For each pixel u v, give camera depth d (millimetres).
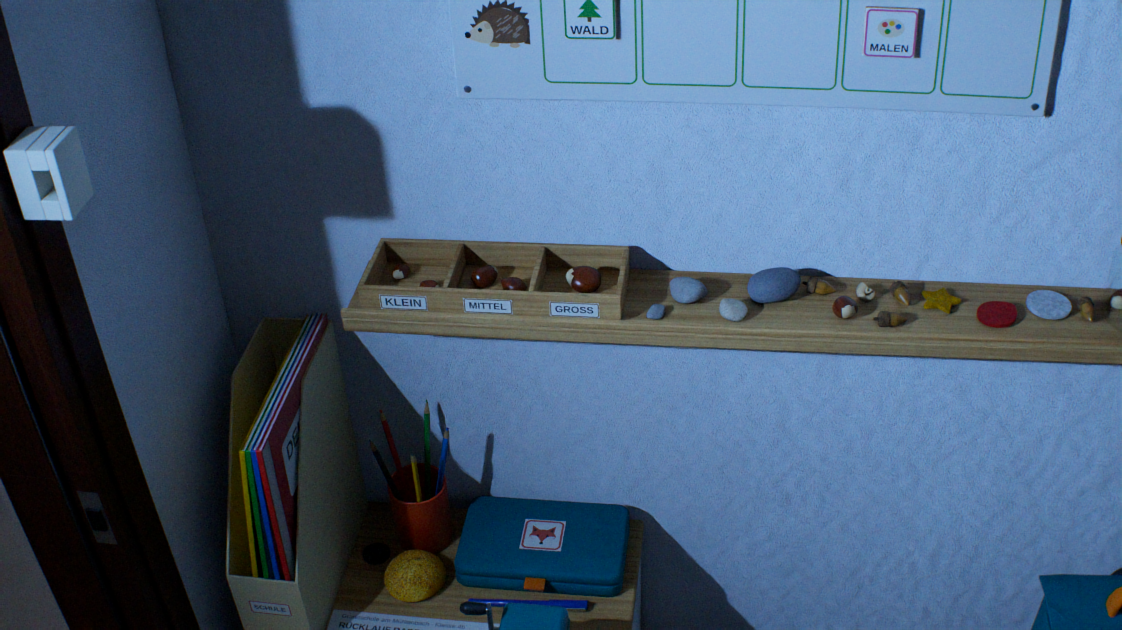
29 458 1096
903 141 1176
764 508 1493
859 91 1143
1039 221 1204
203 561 1380
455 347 1412
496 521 1483
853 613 1584
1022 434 1368
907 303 1217
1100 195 1176
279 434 1247
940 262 1250
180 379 1309
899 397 1361
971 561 1498
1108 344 1142
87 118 1082
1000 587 1520
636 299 1260
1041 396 1331
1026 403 1340
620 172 1246
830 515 1483
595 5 1126
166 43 1229
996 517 1450
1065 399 1330
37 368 1041
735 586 1583
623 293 1232
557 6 1139
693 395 1402
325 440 1387
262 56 1224
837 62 1130
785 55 1134
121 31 1134
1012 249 1228
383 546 1502
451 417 1475
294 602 1324
